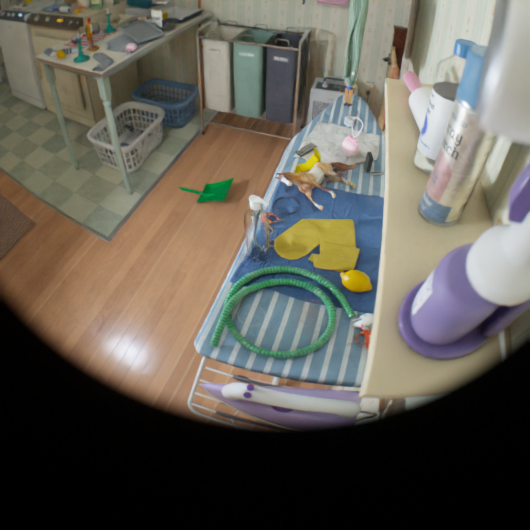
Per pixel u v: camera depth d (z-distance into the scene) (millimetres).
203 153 2389
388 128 549
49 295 1019
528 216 151
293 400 272
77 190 1813
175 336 1037
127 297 1184
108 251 1430
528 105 102
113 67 1589
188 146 2448
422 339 190
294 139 1146
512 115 107
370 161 968
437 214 336
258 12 2584
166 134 2565
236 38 2360
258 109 2446
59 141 2256
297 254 691
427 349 179
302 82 2701
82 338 863
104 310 1067
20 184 1694
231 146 2499
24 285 999
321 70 2625
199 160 2308
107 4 2505
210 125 2745
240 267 647
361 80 2573
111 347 877
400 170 445
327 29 2499
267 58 2282
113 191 1883
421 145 436
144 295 1223
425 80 983
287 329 499
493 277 154
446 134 327
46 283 1081
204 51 2381
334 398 307
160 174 2115
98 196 1810
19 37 2362
